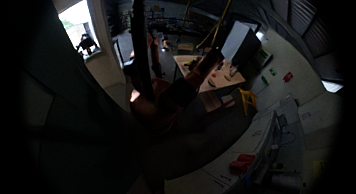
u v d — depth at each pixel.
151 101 0.469
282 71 0.789
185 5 4.917
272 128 0.571
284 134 0.450
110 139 0.474
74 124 0.134
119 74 1.256
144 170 0.767
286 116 0.556
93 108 0.365
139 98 0.462
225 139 1.287
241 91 2.035
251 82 2.010
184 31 2.990
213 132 1.347
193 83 0.331
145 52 0.214
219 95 1.875
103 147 0.325
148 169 0.797
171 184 0.557
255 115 1.660
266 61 1.189
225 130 1.398
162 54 2.406
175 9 5.225
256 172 0.243
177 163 0.954
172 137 1.197
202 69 0.334
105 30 0.463
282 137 0.455
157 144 1.083
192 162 0.992
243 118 1.635
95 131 0.313
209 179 0.484
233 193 0.172
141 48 0.191
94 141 0.258
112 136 0.531
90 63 0.696
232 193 0.174
